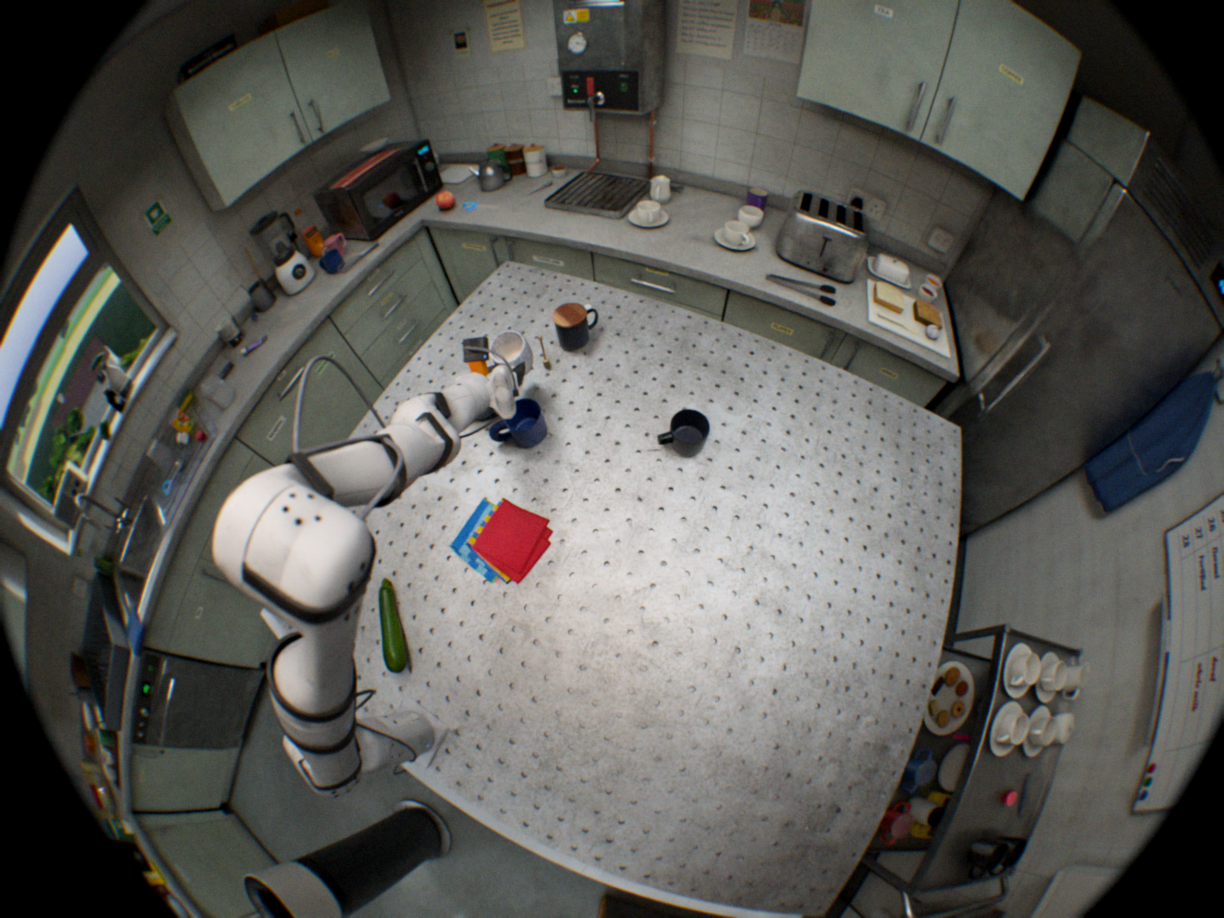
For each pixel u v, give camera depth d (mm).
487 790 522
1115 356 459
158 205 523
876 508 787
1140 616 332
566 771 552
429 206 1478
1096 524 652
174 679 606
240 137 621
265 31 430
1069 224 428
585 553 772
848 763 525
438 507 808
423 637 669
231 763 870
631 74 959
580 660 659
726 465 849
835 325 1073
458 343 1046
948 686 833
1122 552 494
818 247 1068
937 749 740
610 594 720
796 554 747
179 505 757
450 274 1729
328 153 1204
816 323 1132
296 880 285
